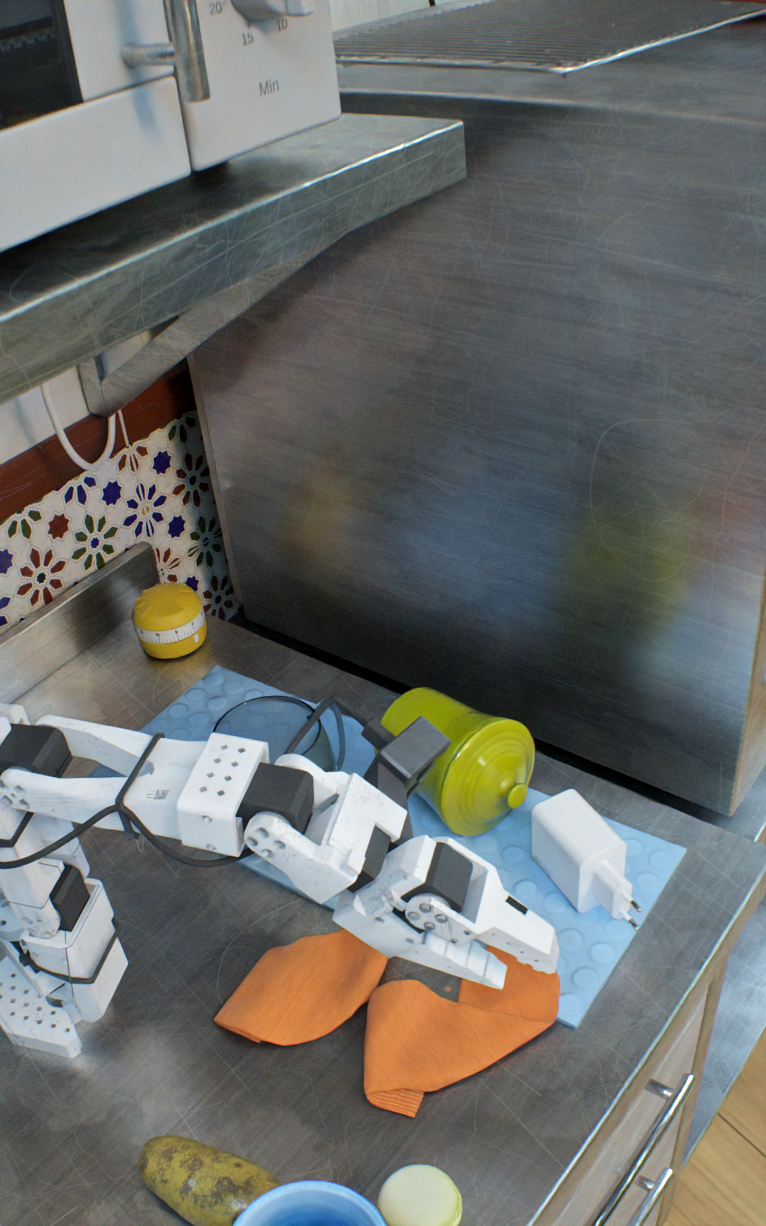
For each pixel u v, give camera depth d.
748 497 0.709
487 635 0.940
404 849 0.550
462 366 0.800
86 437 0.999
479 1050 0.672
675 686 0.838
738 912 0.743
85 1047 0.708
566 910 0.756
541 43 0.719
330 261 0.822
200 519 1.165
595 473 0.778
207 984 0.741
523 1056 0.674
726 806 0.870
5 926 0.701
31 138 0.436
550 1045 0.678
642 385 0.714
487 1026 0.684
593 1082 0.654
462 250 0.744
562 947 0.732
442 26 0.825
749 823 0.908
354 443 0.914
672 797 0.942
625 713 0.887
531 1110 0.644
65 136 0.448
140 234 0.489
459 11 0.900
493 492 0.848
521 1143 0.627
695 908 0.750
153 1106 0.669
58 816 0.558
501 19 0.830
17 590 1.002
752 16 0.813
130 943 0.775
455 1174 0.616
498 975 0.589
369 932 0.566
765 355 0.648
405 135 0.593
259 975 0.732
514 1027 0.679
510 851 0.804
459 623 0.954
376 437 0.895
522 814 0.831
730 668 0.794
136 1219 0.609
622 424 0.741
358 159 0.559
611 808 0.833
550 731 0.955
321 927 0.772
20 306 0.430
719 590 0.764
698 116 0.592
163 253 0.477
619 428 0.744
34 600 1.021
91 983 0.662
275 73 0.528
